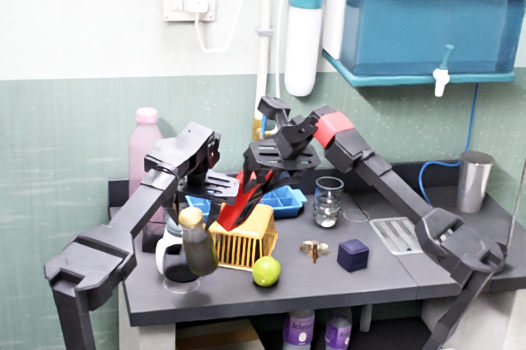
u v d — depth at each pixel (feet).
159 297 5.449
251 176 5.025
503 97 7.005
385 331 7.536
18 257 6.587
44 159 6.284
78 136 6.269
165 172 4.370
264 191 5.133
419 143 7.005
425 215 4.400
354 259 5.809
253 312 5.509
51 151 6.270
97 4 5.879
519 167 7.360
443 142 7.058
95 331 7.056
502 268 5.941
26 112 6.095
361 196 6.909
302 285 5.670
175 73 6.234
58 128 6.205
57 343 7.019
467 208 6.732
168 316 5.363
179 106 6.355
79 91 6.121
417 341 7.428
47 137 6.215
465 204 6.724
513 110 7.085
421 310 7.809
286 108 4.895
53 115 6.153
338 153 4.465
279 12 6.031
